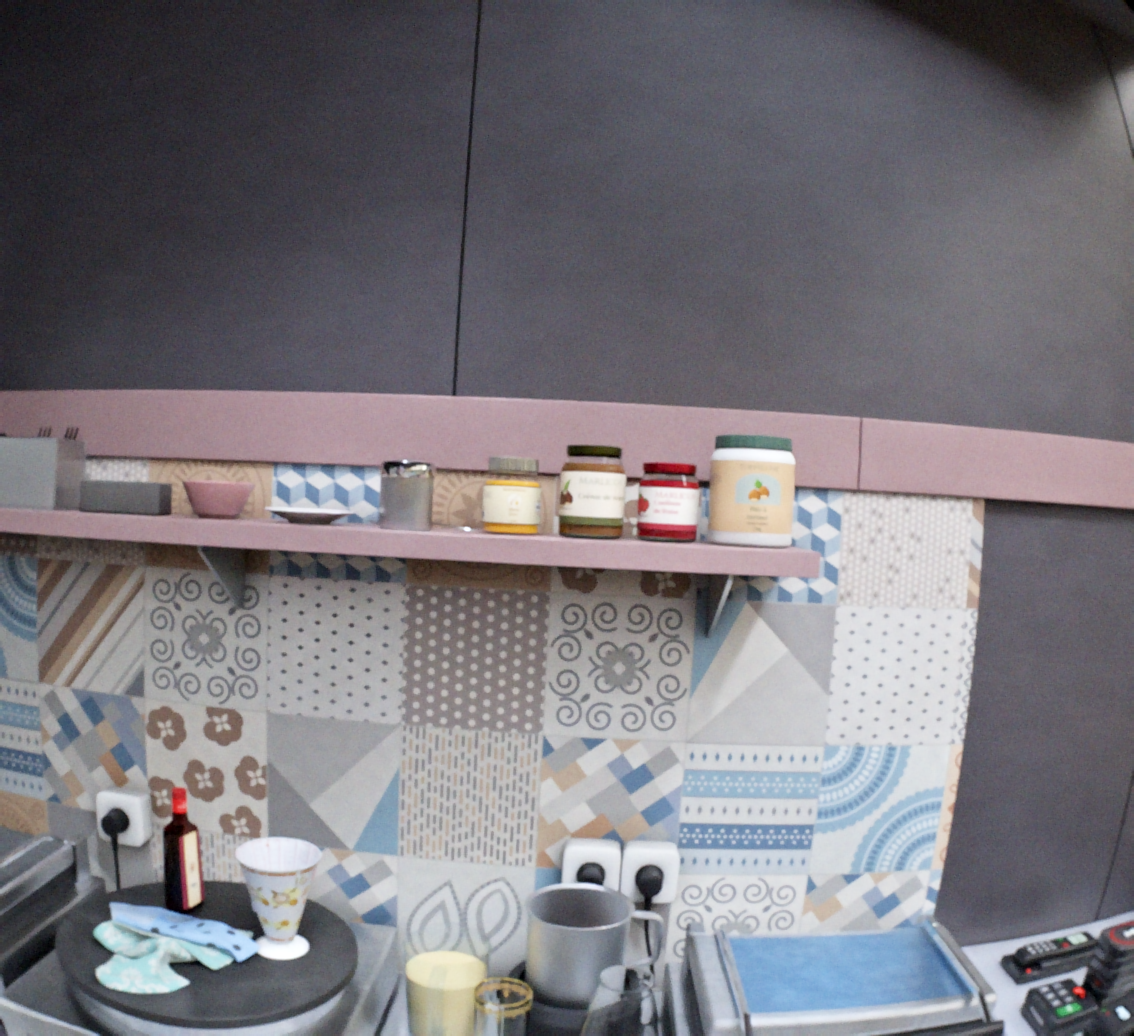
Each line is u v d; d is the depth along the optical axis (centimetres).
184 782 130.1
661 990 125.6
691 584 124.8
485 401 125.4
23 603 131.4
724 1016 89.6
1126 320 120.4
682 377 125.4
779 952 105.1
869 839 123.7
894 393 123.5
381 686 127.8
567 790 126.4
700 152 124.6
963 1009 86.3
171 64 129.5
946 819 122.9
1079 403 121.4
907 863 123.3
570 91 125.6
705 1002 93.7
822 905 124.3
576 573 125.8
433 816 127.7
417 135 127.2
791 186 123.8
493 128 126.4
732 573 104.7
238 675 129.2
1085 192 120.4
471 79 126.5
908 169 122.6
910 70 122.1
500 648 126.6
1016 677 122.8
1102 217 120.3
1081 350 121.2
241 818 129.6
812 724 124.0
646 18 124.7
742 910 125.0
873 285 123.4
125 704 130.5
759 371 124.7
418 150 127.2
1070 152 120.4
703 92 124.4
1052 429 121.8
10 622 131.7
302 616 128.4
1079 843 122.2
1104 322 120.8
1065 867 122.4
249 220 129.0
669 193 125.0
